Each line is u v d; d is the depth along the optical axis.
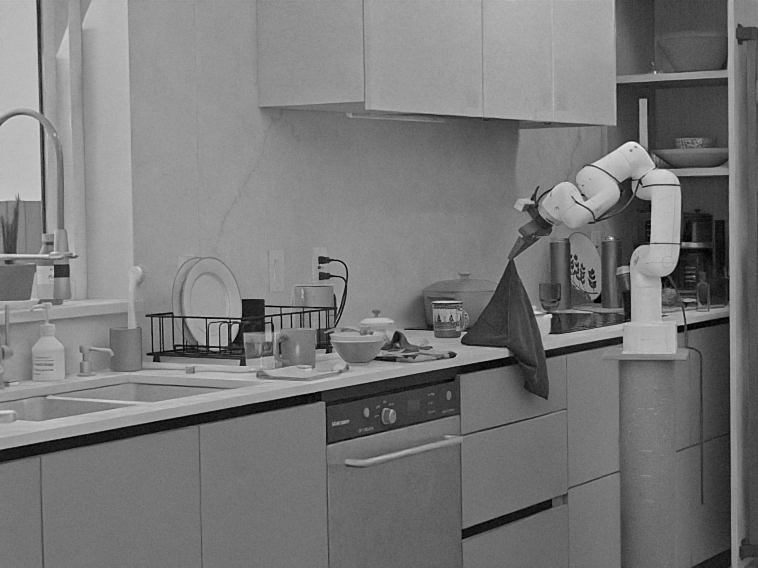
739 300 5.520
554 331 5.002
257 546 3.594
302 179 4.815
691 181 6.763
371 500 3.967
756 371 5.516
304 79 4.548
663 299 6.032
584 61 5.508
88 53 4.254
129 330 4.049
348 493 3.885
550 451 4.740
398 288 5.254
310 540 3.759
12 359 3.863
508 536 4.538
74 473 3.119
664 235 4.453
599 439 5.007
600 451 5.014
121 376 3.980
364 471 3.940
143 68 4.232
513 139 5.874
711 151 6.303
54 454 3.075
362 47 4.447
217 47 4.481
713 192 6.717
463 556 4.335
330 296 4.564
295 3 4.551
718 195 6.707
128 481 3.245
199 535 3.429
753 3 5.680
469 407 4.352
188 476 3.397
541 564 4.702
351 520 3.897
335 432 3.837
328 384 3.790
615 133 6.512
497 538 4.486
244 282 4.592
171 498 3.354
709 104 6.708
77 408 3.686
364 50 4.447
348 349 4.070
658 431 4.539
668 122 6.802
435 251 5.439
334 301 4.663
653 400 4.533
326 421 3.812
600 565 5.023
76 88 4.249
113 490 3.209
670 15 6.776
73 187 4.245
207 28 4.445
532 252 6.003
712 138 6.403
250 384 3.813
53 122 4.248
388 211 5.200
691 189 6.765
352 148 5.028
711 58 6.332
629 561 4.582
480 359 4.372
